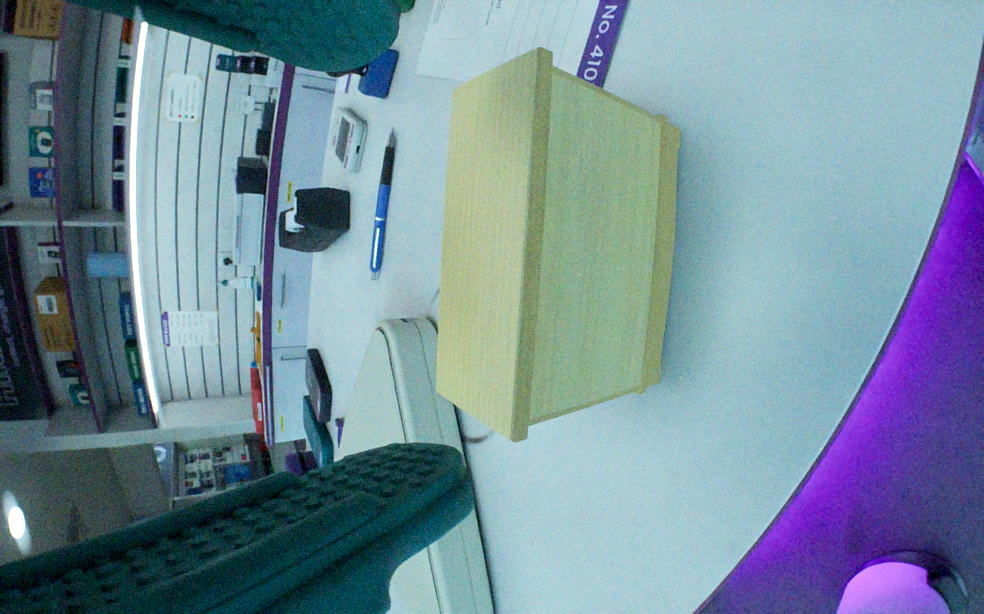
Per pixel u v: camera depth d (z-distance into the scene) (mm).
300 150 1495
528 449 211
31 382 1334
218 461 5476
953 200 558
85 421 1532
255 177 1479
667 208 139
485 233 111
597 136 112
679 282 144
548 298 107
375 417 282
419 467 65
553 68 99
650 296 138
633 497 157
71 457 2544
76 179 1286
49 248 1231
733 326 127
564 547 189
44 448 1510
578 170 109
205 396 2029
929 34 72
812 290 106
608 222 119
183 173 1580
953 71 69
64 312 1295
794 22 103
